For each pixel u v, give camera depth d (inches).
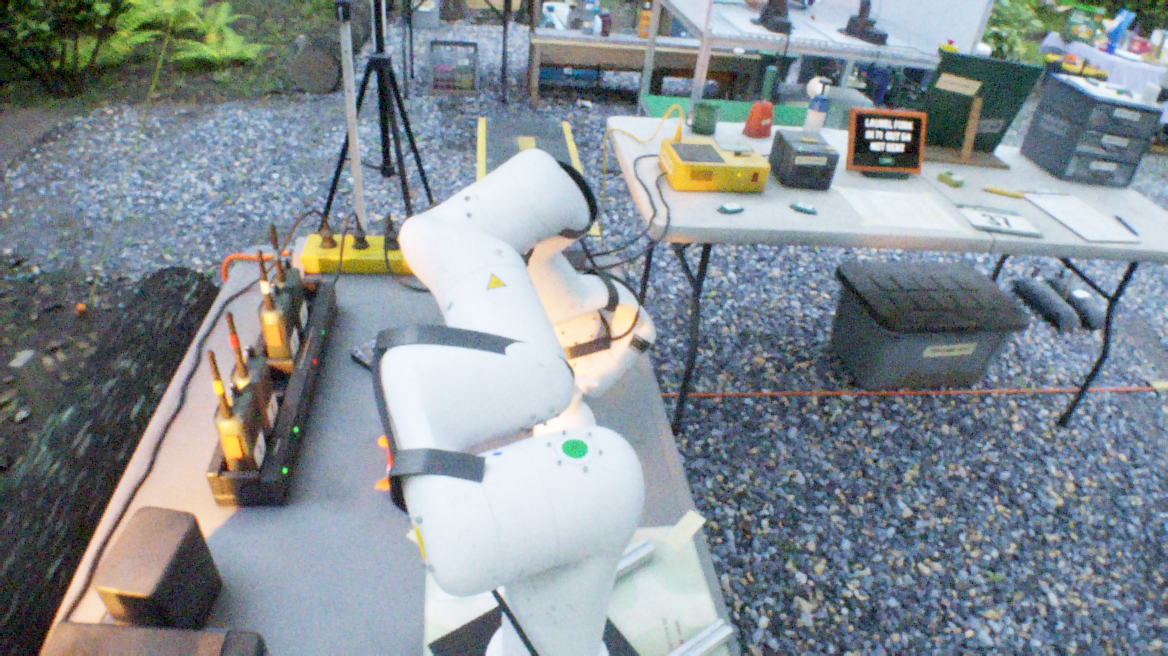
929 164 83.48
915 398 92.95
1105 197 82.17
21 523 50.60
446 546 17.72
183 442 36.16
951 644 62.41
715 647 29.14
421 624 29.19
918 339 87.58
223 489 32.25
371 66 96.02
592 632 22.96
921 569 69.01
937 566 69.77
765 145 82.64
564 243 30.97
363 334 45.34
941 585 68.06
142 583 24.14
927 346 88.79
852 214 68.41
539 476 18.92
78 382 65.55
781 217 66.18
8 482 55.07
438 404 19.49
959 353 90.80
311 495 34.23
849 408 89.93
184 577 26.03
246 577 30.07
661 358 95.10
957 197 75.44
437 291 23.40
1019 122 218.65
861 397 91.84
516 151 150.94
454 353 20.31
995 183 80.81
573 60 170.84
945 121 84.97
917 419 89.22
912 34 138.10
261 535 31.98
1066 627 64.14
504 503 18.24
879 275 94.69
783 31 116.48
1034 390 95.78
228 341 43.46
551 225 26.20
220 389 29.70
